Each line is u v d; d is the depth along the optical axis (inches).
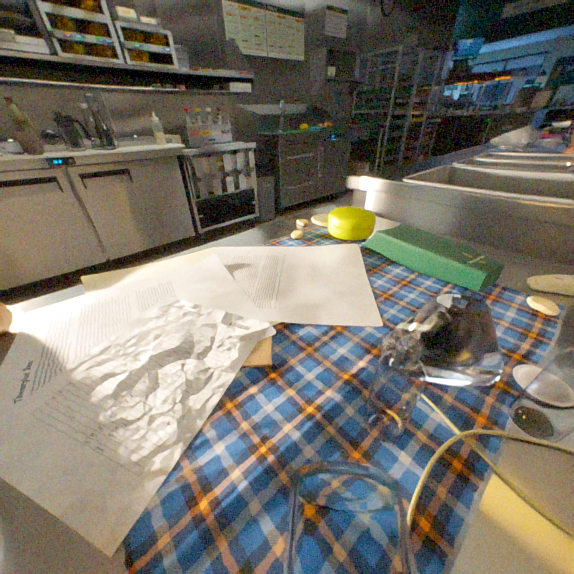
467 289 18.96
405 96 154.09
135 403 12.09
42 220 69.23
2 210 64.25
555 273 20.53
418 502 8.87
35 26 69.63
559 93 397.20
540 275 20.35
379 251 23.57
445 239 21.25
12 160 59.36
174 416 11.56
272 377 13.18
